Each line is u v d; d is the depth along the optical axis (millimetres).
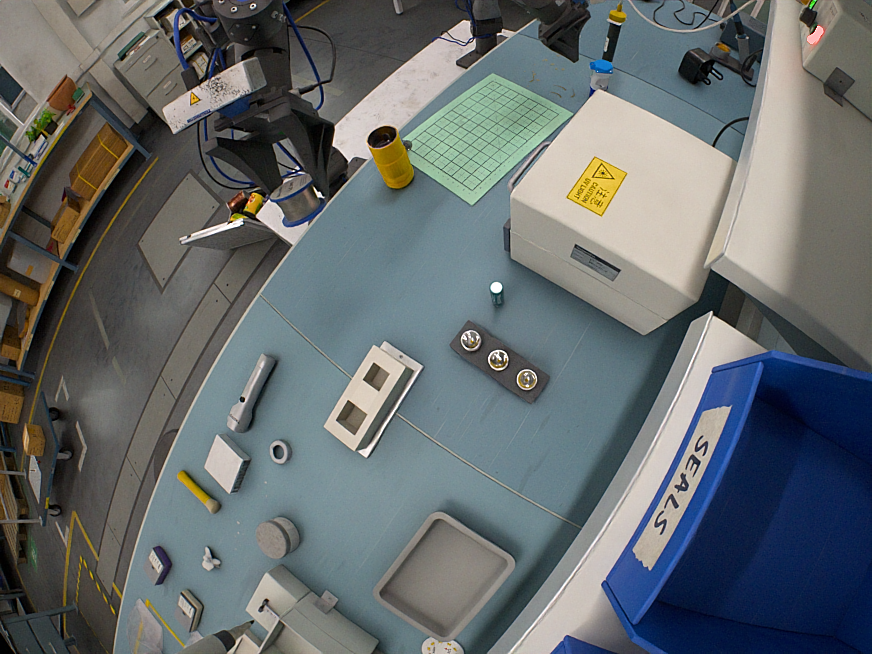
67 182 1263
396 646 327
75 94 876
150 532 333
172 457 396
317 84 257
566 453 441
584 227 357
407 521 402
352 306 504
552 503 417
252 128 240
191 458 401
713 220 366
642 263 345
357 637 310
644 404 464
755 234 160
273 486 404
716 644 69
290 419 441
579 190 372
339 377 467
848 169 185
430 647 329
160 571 291
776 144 186
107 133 1271
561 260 437
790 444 120
